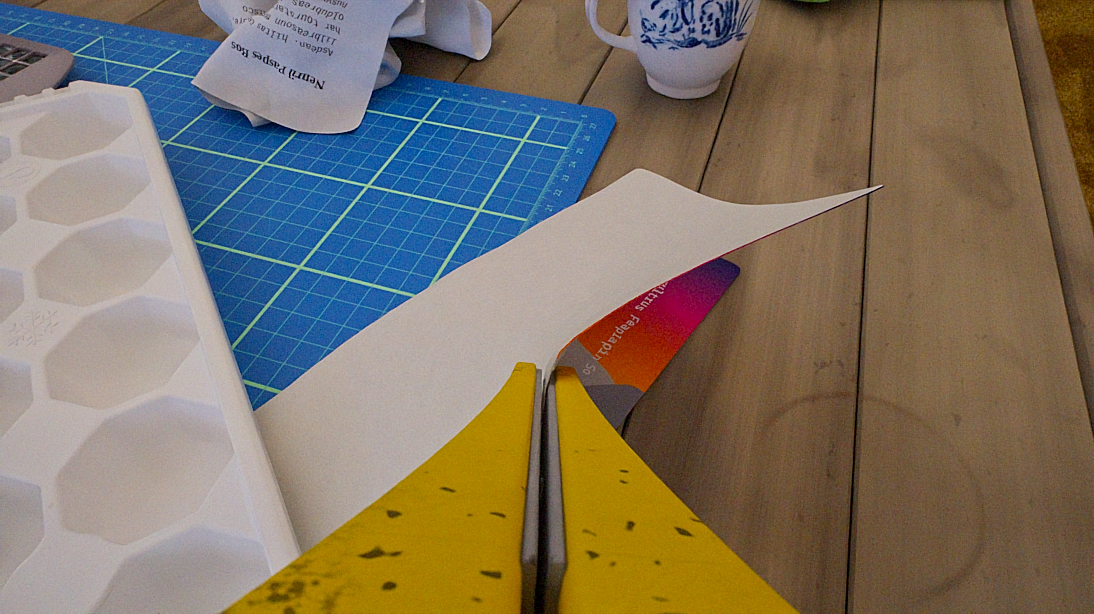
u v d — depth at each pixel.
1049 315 0.241
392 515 0.057
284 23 0.299
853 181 0.292
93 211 0.271
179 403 0.191
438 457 0.071
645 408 0.217
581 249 0.208
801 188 0.289
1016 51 0.365
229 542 0.166
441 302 0.208
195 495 0.193
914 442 0.208
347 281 0.251
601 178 0.296
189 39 0.376
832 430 0.211
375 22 0.315
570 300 0.187
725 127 0.320
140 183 0.271
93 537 0.163
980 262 0.259
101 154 0.266
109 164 0.269
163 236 0.242
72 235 0.236
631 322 0.239
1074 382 0.222
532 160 0.300
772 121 0.323
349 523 0.055
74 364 0.208
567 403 0.098
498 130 0.315
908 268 0.257
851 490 0.201
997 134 0.313
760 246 0.266
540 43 0.376
